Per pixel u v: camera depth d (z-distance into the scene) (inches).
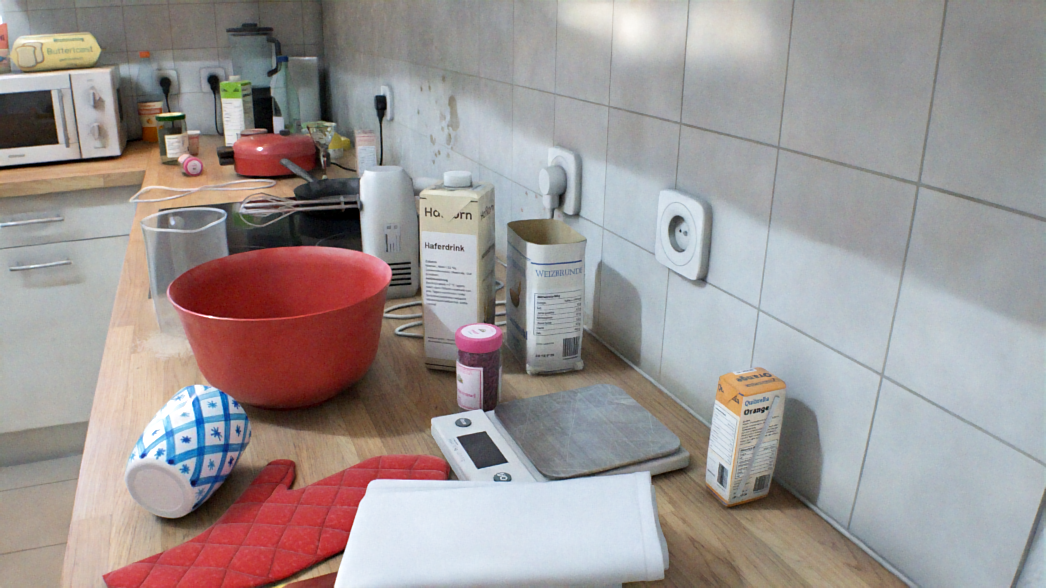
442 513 22.58
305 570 22.83
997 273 18.57
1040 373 17.74
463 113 54.64
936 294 20.42
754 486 26.10
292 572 22.47
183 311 28.97
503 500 22.58
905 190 20.94
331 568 22.96
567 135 40.01
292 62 100.64
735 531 24.93
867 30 21.30
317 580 22.15
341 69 95.35
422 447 29.64
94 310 84.86
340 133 101.17
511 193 48.21
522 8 43.05
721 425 25.68
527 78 43.70
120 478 26.97
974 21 18.08
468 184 33.57
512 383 34.88
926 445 21.32
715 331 30.30
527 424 29.42
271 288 36.52
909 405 21.75
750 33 25.98
